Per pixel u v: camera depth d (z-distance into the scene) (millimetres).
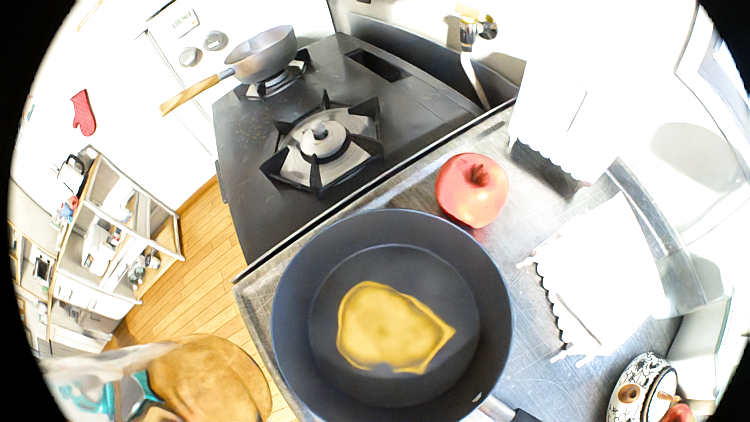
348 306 224
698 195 111
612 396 125
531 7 201
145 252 1243
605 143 166
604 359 158
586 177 214
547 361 176
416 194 270
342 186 337
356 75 457
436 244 226
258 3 450
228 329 1035
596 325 136
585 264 153
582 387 152
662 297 118
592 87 142
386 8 445
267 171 341
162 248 1047
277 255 252
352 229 226
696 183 110
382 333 209
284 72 486
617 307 131
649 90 130
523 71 301
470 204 200
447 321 207
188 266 1225
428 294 220
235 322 1050
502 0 228
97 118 515
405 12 411
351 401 178
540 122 220
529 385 169
